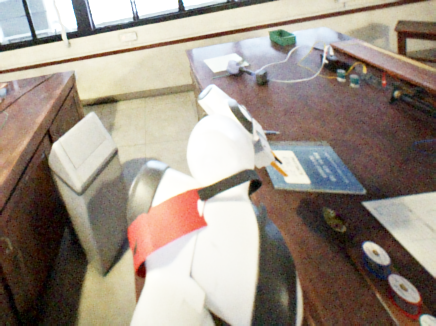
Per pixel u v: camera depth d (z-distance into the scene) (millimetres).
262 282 233
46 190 1458
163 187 316
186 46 2874
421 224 643
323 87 1260
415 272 564
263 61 1654
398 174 776
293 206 754
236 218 279
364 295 547
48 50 3095
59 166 1352
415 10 2518
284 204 765
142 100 2997
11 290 1057
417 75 1151
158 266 270
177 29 2849
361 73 1302
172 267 265
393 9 2540
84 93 3148
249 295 233
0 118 1696
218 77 1582
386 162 821
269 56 1702
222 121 403
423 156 813
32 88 2063
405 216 666
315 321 527
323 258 623
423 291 534
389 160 825
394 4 2519
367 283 564
